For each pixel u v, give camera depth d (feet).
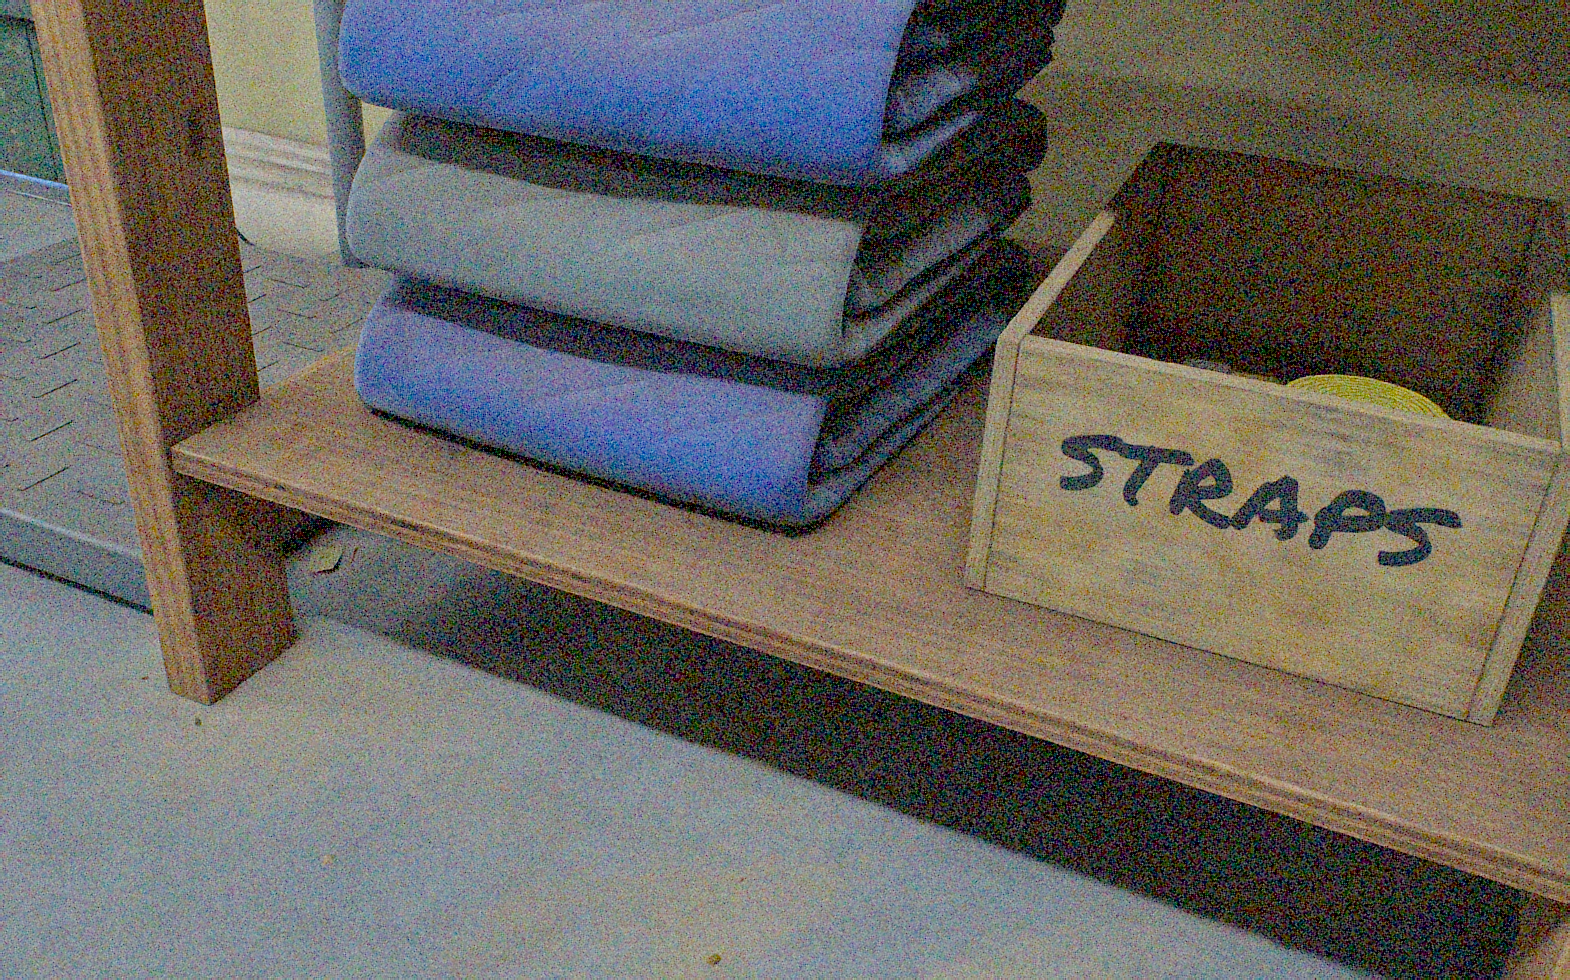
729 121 2.375
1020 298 3.900
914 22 2.517
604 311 2.641
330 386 3.218
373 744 3.180
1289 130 4.033
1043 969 2.718
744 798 3.085
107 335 2.846
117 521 3.546
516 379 2.851
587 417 2.781
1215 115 4.097
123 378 2.883
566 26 2.479
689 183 2.624
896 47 2.326
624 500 2.842
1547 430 2.298
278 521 3.315
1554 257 2.855
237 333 3.041
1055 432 2.413
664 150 2.472
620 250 2.592
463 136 2.791
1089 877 2.936
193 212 2.847
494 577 3.784
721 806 3.060
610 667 3.466
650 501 2.843
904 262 2.766
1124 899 2.888
